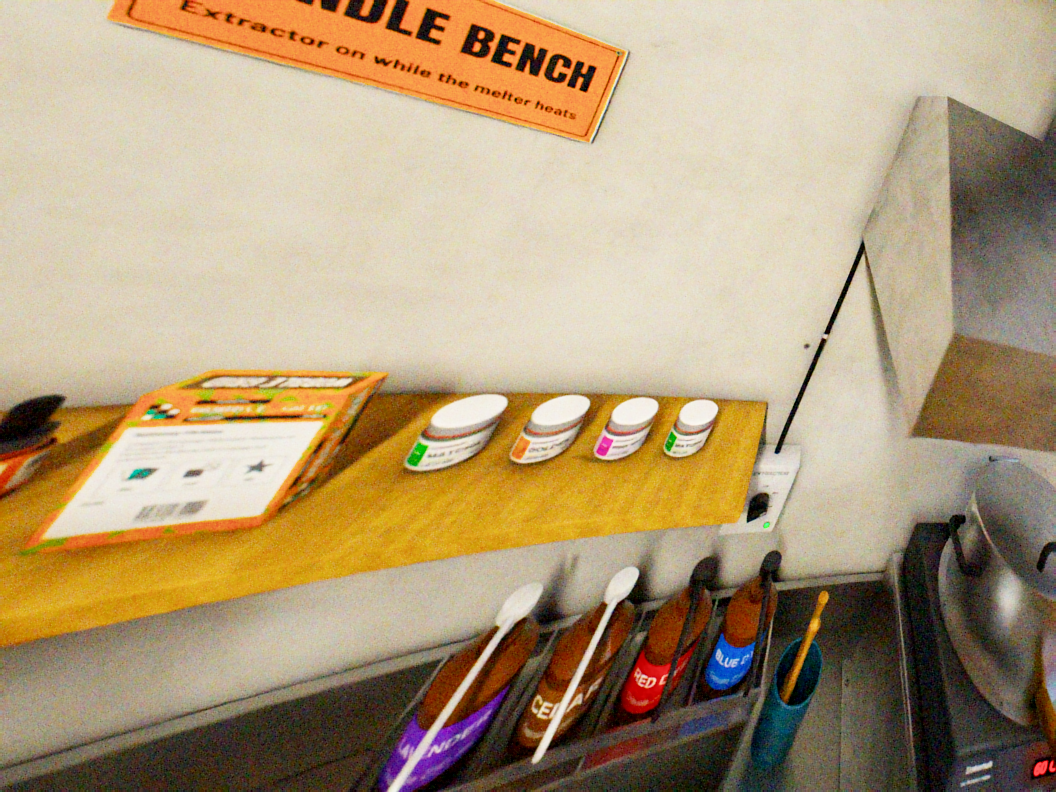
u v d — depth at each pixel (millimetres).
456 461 548
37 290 528
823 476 854
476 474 547
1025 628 673
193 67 522
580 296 654
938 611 739
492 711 607
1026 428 365
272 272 562
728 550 812
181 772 625
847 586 899
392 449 553
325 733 658
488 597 698
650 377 708
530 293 635
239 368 572
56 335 537
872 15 723
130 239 534
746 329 746
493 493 534
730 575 823
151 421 450
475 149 588
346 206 567
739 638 689
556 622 728
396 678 668
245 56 528
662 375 714
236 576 452
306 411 471
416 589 668
